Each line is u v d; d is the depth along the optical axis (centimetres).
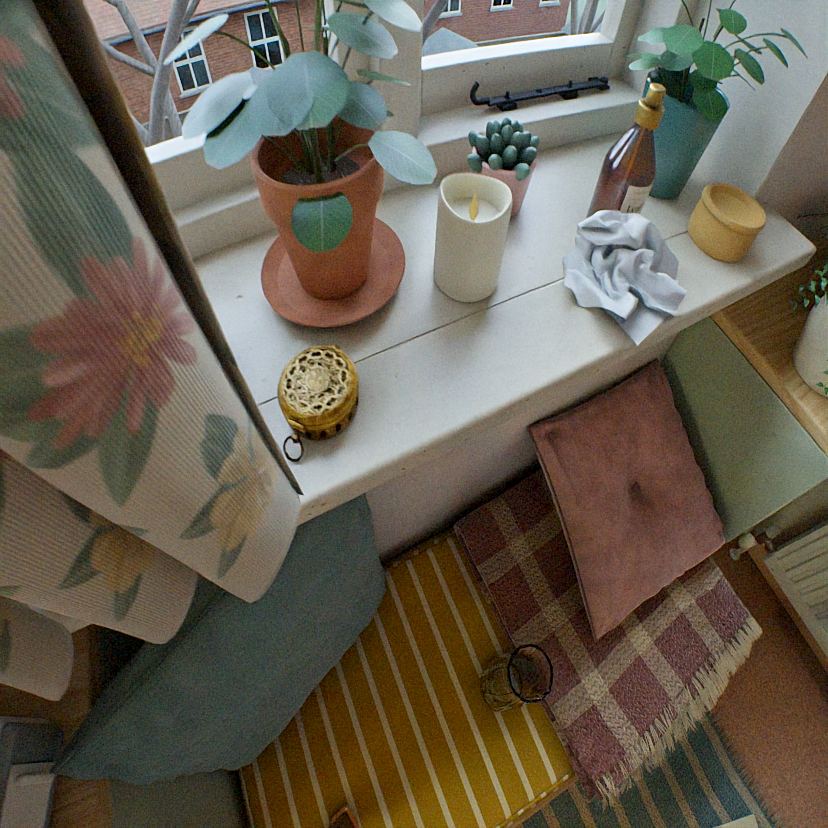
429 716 69.9
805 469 61.6
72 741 33.7
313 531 45.1
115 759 35.0
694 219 51.3
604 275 45.8
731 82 53.3
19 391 10.6
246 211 48.2
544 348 42.7
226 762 51.6
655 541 70.8
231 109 28.3
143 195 14.9
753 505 72.7
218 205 46.9
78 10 9.8
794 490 64.3
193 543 20.0
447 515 88.3
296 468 36.1
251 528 24.8
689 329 76.4
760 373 65.1
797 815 96.6
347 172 38.4
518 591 76.7
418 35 42.8
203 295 17.3
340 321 41.8
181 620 27.9
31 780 31.7
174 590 26.6
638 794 100.5
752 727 107.3
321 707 69.7
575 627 73.9
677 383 82.9
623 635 73.0
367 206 36.4
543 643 72.3
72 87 10.2
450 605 79.1
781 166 53.3
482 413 39.0
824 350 55.9
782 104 48.4
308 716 69.1
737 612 74.2
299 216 32.6
